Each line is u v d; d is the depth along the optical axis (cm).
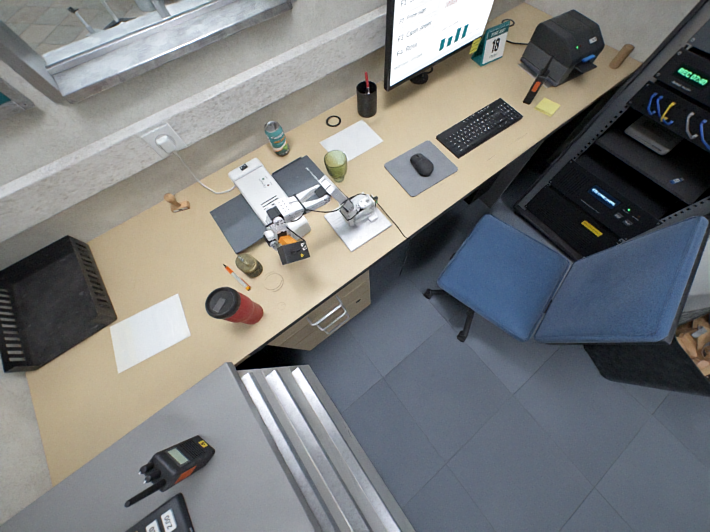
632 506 115.0
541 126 101.8
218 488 48.5
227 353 72.9
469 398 132.4
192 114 74.9
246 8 69.3
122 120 69.7
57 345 74.5
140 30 65.1
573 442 124.3
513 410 129.9
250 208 86.8
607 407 129.4
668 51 82.0
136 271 82.9
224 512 47.2
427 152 97.8
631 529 112.1
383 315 149.3
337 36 84.2
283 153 97.7
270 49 78.9
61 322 76.9
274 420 55.6
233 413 53.1
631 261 77.4
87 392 70.0
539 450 123.5
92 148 68.2
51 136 63.5
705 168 104.5
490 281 106.6
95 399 69.3
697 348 96.3
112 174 73.7
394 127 103.6
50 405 69.0
